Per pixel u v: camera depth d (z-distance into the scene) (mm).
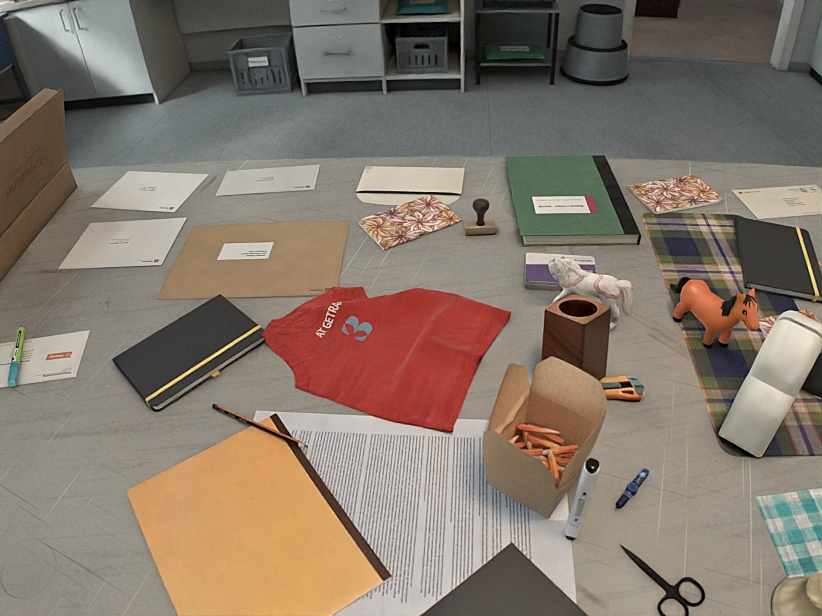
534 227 1109
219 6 3864
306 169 1369
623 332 932
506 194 1246
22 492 761
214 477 768
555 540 685
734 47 4157
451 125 3264
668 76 3714
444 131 3213
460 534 699
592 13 3418
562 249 1097
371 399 859
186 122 3539
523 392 740
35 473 785
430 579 660
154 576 672
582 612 604
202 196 1314
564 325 792
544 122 3245
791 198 1193
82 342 980
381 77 3580
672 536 676
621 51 3517
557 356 820
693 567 645
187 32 3997
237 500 741
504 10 3363
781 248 1043
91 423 850
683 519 691
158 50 3734
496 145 3065
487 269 1065
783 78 3702
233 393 883
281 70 3678
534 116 3307
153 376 895
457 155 3004
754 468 733
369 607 639
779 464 733
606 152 2965
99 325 1012
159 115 3662
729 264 1039
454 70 3598
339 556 680
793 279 977
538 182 1227
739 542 661
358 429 823
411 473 766
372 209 1230
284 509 729
